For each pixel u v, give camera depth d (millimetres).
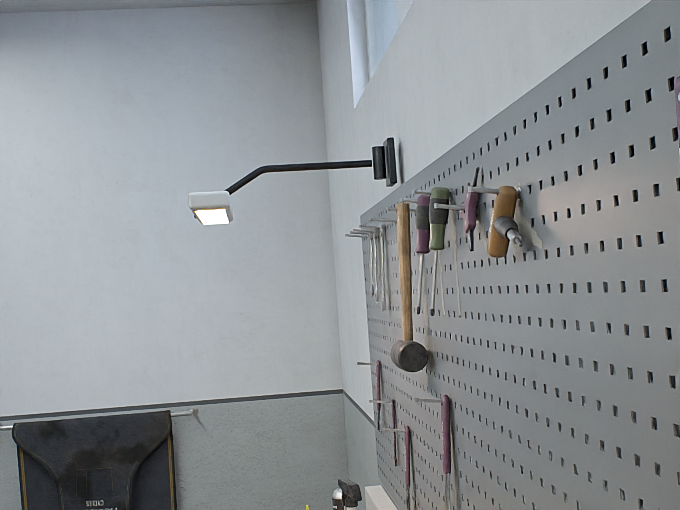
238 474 3428
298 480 3451
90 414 3382
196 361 3433
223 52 3503
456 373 1408
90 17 3456
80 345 3391
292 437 3457
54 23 3440
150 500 3349
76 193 3417
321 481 3460
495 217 1025
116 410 3392
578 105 829
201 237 3458
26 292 3380
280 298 3479
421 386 1717
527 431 1052
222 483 3420
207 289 3451
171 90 3475
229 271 3463
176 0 3413
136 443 3311
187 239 3452
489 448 1295
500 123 1082
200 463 3415
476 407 1292
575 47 869
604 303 797
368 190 2397
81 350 3390
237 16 3516
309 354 3480
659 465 743
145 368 3412
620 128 740
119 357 3404
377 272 2214
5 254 3378
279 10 3535
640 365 731
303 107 3525
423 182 1572
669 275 670
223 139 3486
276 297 3477
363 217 2414
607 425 808
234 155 3488
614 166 757
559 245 903
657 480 713
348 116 2737
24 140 3407
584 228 833
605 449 817
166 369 3420
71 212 3412
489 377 1209
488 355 1207
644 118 695
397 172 1924
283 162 3506
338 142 3069
